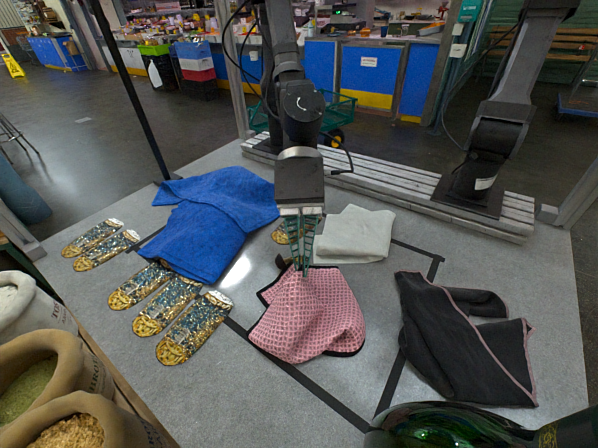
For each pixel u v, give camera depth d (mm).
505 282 435
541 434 127
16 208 2010
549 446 118
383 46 3057
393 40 2944
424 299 399
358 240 500
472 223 527
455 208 530
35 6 7486
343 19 3566
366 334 381
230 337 388
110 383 959
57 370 768
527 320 383
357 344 358
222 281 467
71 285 476
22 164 3009
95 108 4606
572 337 361
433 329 364
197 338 386
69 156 3104
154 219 613
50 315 1026
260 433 299
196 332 394
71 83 6445
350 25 3534
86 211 2222
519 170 2374
